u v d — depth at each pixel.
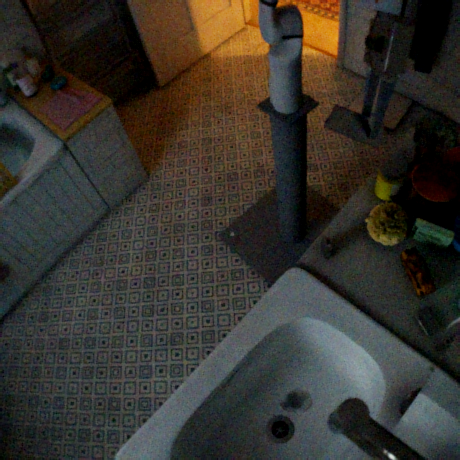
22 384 1.703
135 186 2.165
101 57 2.283
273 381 0.927
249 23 2.837
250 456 0.848
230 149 2.219
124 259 1.963
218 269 1.869
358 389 0.872
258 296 1.778
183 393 0.803
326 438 0.844
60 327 1.826
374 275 0.881
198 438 0.852
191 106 2.441
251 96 2.414
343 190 1.990
